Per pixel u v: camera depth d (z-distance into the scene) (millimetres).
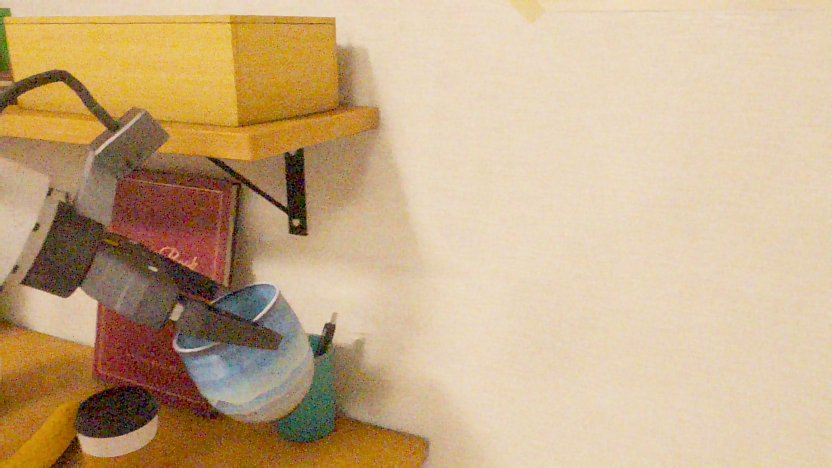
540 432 653
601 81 541
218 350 456
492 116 589
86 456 556
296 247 724
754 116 501
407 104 621
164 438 702
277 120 536
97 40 542
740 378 556
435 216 640
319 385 680
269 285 514
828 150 486
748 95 499
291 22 535
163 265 505
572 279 597
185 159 759
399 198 652
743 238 527
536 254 606
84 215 418
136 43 523
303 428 687
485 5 566
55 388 800
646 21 515
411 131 627
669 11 507
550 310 614
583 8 531
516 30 560
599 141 555
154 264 440
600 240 577
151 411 570
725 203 526
